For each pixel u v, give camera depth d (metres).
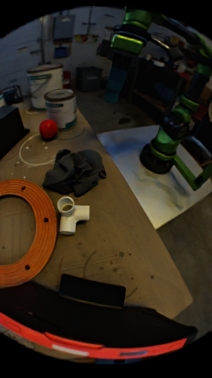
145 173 0.597
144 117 1.997
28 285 0.162
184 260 0.910
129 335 0.075
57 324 0.076
